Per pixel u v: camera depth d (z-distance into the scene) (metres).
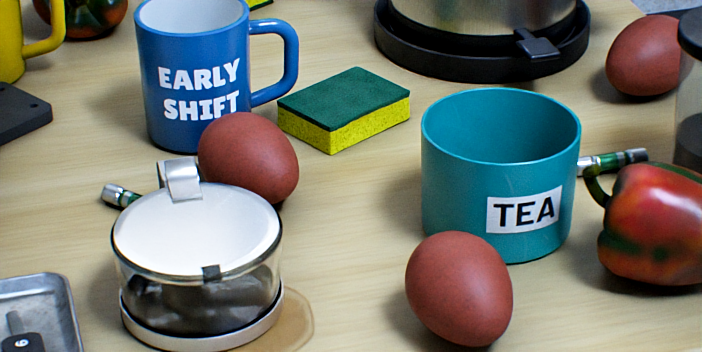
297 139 1.054
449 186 0.897
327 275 0.908
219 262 0.820
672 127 1.064
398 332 0.857
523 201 0.888
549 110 0.948
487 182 0.882
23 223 0.962
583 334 0.853
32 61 1.167
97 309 0.879
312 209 0.973
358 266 0.916
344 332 0.858
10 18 1.105
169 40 0.987
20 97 1.092
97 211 0.974
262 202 0.872
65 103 1.105
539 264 0.916
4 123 1.058
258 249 0.831
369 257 0.924
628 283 0.897
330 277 0.906
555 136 0.951
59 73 1.148
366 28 1.212
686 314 0.869
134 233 0.844
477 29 1.114
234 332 0.837
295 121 1.050
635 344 0.845
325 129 1.025
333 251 0.931
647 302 0.880
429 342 0.849
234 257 0.824
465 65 1.117
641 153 1.009
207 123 1.021
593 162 1.000
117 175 1.013
